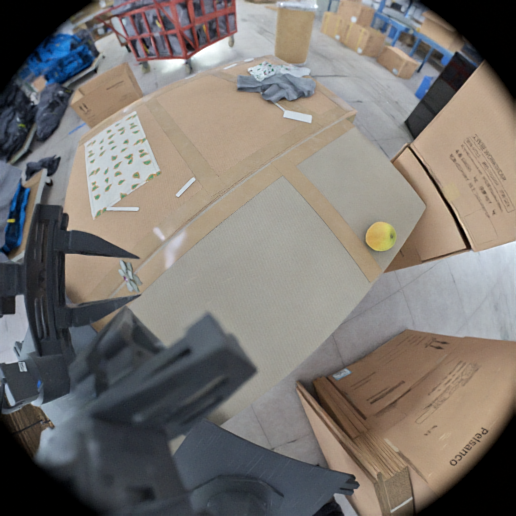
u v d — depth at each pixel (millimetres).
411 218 410
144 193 432
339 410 527
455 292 913
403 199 423
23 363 195
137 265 386
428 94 876
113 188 439
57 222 123
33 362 202
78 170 466
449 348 503
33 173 1071
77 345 290
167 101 532
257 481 223
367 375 672
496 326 828
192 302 364
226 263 383
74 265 387
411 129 1193
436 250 462
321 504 204
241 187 424
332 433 421
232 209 411
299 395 777
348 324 891
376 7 1265
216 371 65
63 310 118
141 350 85
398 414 382
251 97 524
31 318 92
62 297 135
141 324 127
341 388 672
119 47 2061
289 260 384
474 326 846
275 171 435
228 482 221
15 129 995
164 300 365
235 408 313
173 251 388
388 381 559
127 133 495
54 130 1369
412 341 722
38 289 110
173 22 843
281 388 818
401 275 949
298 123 489
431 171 392
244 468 238
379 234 341
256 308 362
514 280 913
